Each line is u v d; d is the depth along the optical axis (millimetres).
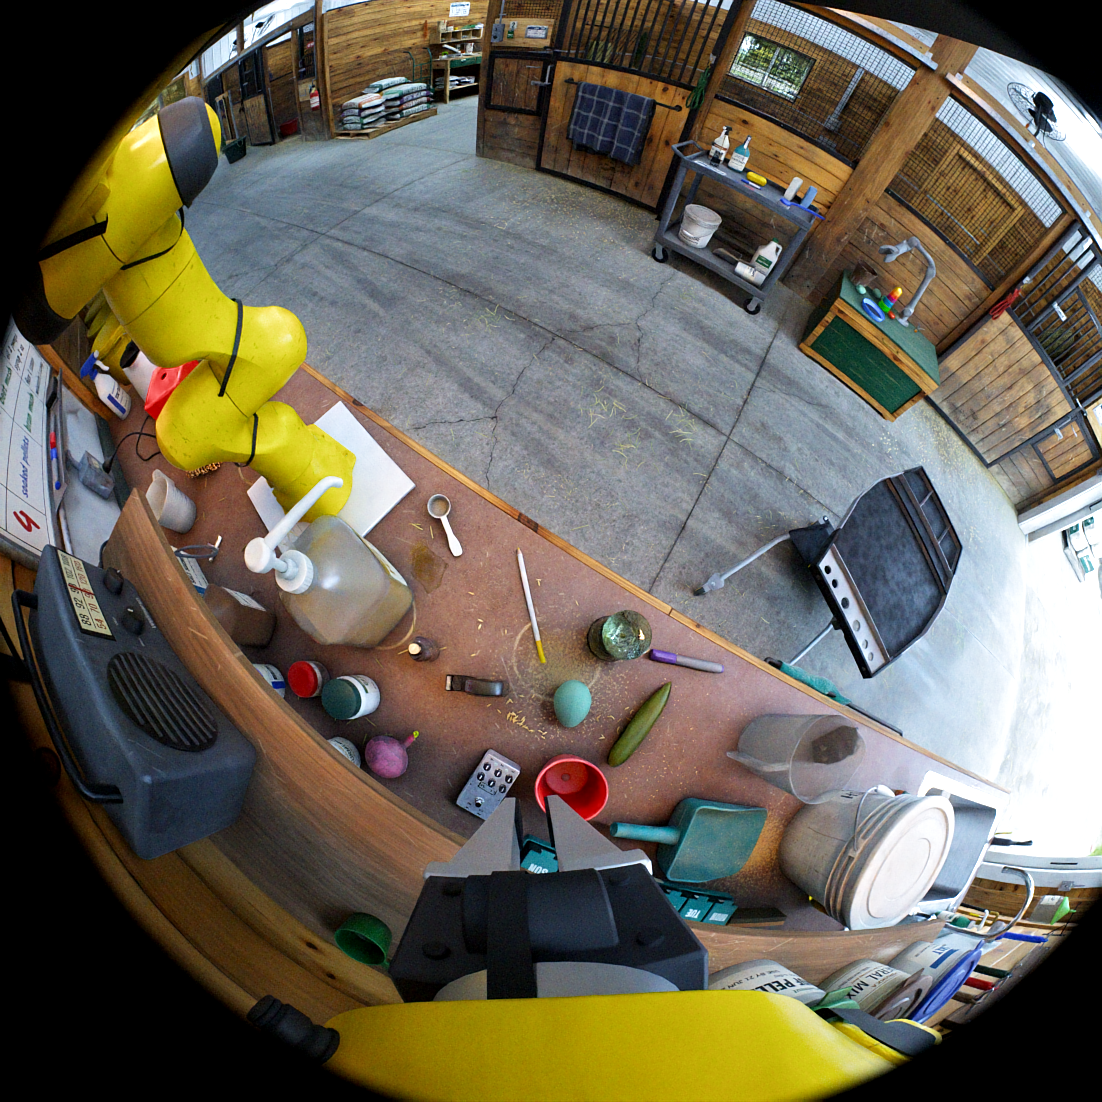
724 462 1932
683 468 1871
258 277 1829
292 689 466
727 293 2463
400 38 2047
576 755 583
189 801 107
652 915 61
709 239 2279
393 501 660
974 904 746
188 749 128
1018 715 1808
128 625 153
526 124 2335
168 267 141
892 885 321
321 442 568
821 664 1662
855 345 2102
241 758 181
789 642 1672
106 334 444
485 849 110
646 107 1769
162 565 238
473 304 1999
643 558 1680
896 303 2232
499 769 521
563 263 2255
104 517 337
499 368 1873
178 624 227
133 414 550
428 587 633
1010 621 2094
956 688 1768
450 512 685
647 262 2416
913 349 1927
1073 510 1894
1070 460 1810
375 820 226
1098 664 2540
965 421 2456
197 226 1968
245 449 372
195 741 140
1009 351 1733
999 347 1783
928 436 2487
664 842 490
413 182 2455
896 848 348
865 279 1931
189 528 532
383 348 1795
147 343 166
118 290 99
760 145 1820
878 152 1378
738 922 446
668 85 1619
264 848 174
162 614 222
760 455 1997
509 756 562
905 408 2191
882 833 376
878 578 1031
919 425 2499
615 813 555
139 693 117
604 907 57
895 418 2308
